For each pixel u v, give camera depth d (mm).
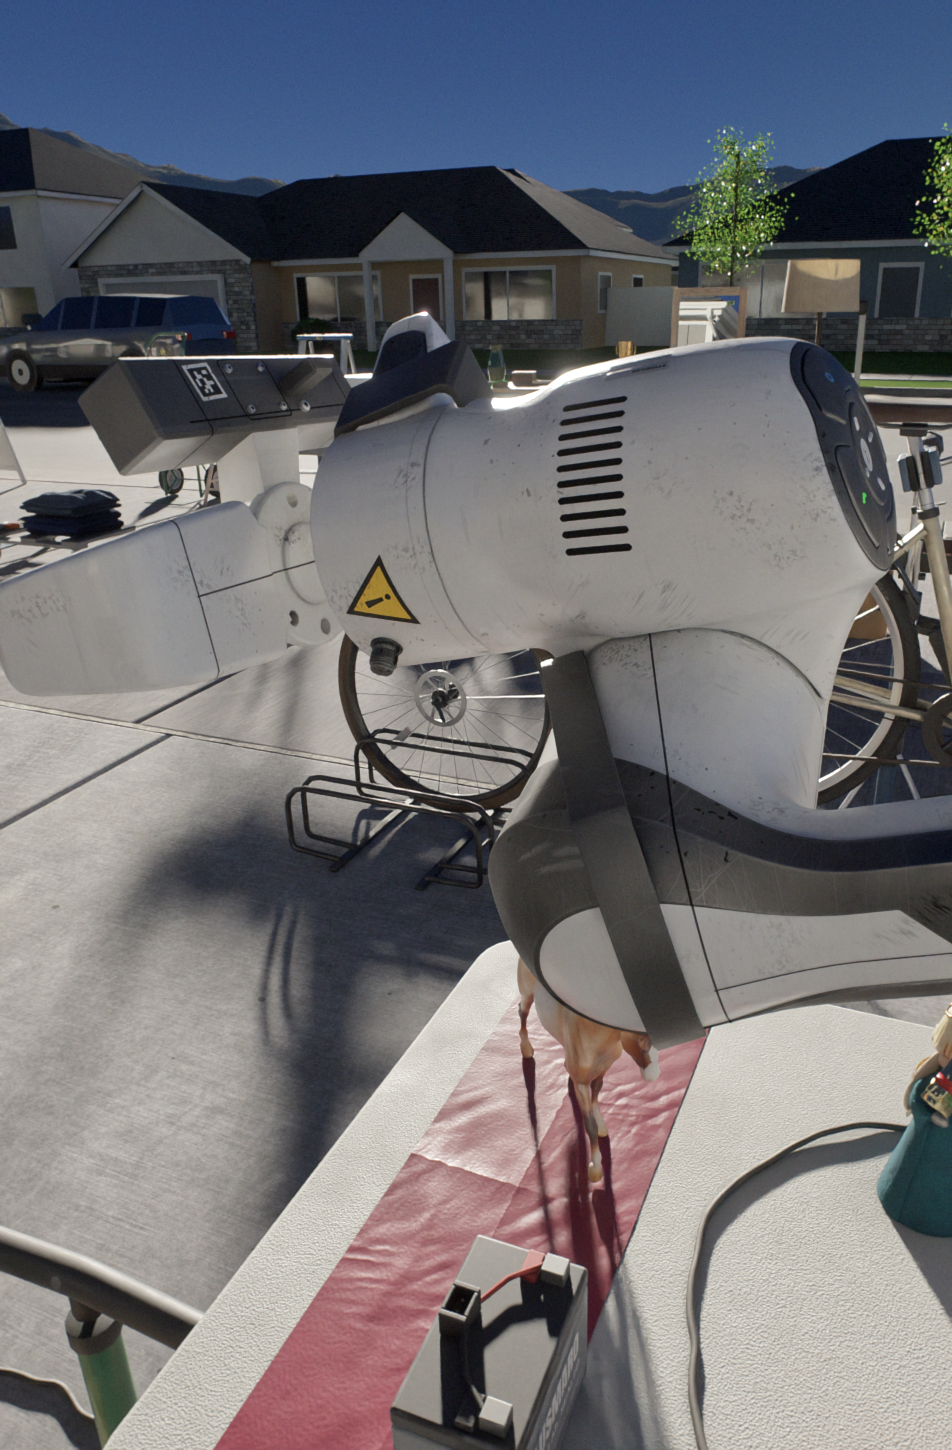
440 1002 2122
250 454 377
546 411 309
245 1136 1782
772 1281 666
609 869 277
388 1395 598
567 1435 576
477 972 982
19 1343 1424
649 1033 302
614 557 301
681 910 282
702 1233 695
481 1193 735
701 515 287
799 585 299
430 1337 539
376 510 330
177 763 3257
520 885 305
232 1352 625
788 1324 637
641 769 297
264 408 379
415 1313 647
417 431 333
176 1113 1835
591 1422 583
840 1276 668
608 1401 594
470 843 2749
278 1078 1916
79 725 3568
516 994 950
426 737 2863
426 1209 723
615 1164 759
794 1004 306
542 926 298
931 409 1874
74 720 3613
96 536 5791
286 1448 570
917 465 1928
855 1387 599
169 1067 1947
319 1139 1774
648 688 326
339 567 339
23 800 3024
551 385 320
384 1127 797
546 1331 542
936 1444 568
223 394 362
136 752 3358
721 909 281
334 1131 1791
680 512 289
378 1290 663
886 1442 569
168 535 322
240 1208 1638
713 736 309
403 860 2669
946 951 279
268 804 2980
